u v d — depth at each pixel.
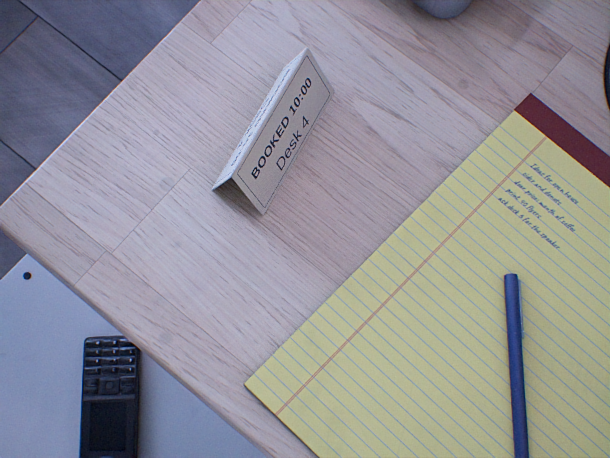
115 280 0.811
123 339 1.082
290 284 0.806
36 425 1.072
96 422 1.058
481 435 0.763
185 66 0.864
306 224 0.820
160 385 1.081
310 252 0.813
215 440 1.063
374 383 0.776
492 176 0.822
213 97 0.855
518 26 0.867
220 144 0.843
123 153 0.842
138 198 0.831
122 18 1.722
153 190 0.832
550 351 0.780
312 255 0.813
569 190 0.817
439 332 0.786
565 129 0.832
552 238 0.806
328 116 0.847
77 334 1.100
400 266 0.802
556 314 0.788
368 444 0.763
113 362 1.074
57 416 1.074
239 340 0.794
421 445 0.762
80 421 1.062
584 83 0.850
